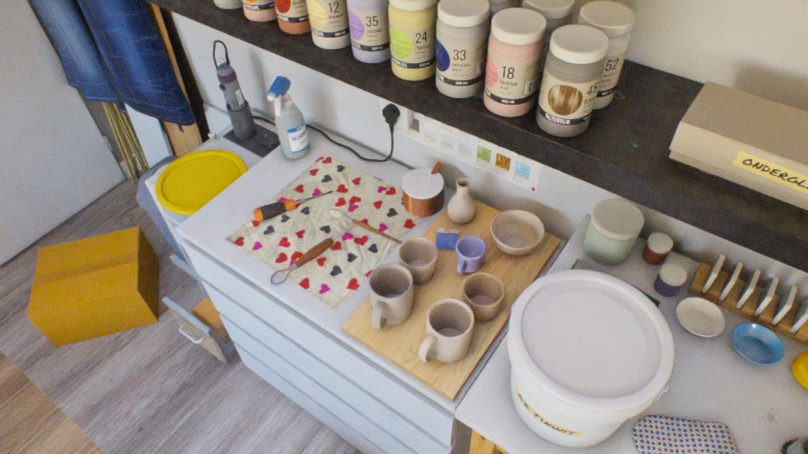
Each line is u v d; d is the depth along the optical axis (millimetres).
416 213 1365
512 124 852
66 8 1842
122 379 1929
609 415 740
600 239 1076
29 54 2017
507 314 1161
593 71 747
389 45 959
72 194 2387
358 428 1539
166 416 1837
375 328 1151
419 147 1431
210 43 1709
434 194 1322
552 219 1309
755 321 1017
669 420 902
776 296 1024
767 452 870
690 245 1122
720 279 1053
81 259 2024
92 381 1928
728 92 780
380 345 1124
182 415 1837
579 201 1224
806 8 759
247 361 1837
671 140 815
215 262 1363
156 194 1528
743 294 1007
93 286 1942
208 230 1368
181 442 1779
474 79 876
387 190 1435
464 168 1380
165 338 2030
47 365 1975
